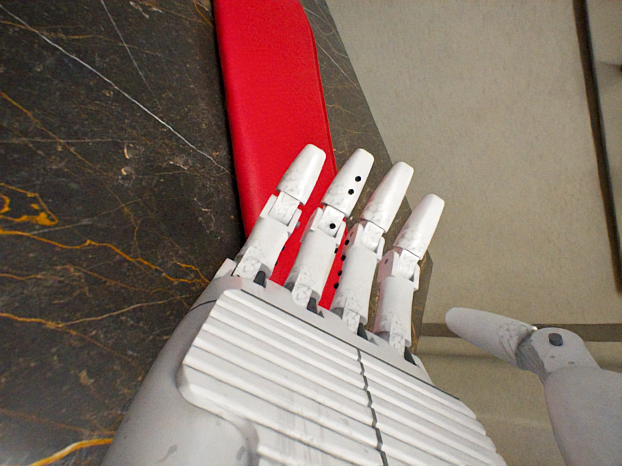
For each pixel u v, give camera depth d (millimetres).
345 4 688
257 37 297
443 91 694
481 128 699
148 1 240
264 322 61
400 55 693
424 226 133
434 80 690
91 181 184
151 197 211
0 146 154
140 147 212
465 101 685
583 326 844
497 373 995
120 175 198
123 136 204
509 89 639
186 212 230
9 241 150
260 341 55
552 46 576
